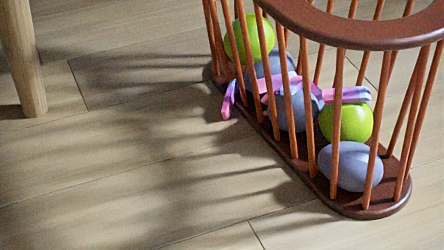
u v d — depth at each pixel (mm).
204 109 1044
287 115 888
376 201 881
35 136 1010
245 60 989
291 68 1025
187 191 920
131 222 883
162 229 873
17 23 936
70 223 885
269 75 892
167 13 1243
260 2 753
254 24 979
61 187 932
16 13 927
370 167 824
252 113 1015
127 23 1223
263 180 931
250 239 857
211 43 1047
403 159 835
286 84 850
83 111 1048
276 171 943
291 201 902
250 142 987
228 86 1029
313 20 717
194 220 883
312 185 908
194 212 893
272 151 972
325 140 968
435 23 706
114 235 868
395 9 1232
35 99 1020
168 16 1236
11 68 987
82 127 1021
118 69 1124
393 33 695
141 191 923
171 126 1017
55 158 974
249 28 976
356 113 913
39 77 1008
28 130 1020
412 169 939
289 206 897
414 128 857
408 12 850
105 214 894
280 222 876
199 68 1120
